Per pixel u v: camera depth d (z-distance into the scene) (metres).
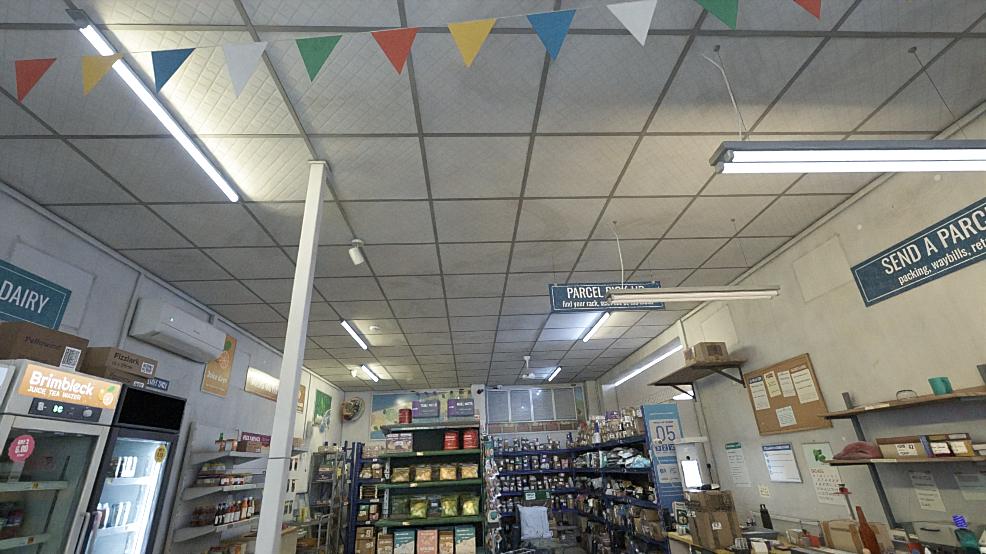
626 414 5.453
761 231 3.519
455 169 2.607
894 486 2.849
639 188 2.881
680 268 4.128
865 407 2.714
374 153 2.445
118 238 3.153
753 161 1.697
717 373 4.844
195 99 2.041
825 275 3.355
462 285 4.263
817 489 3.480
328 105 2.112
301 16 1.697
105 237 3.132
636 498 5.293
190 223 3.015
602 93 2.123
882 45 1.946
